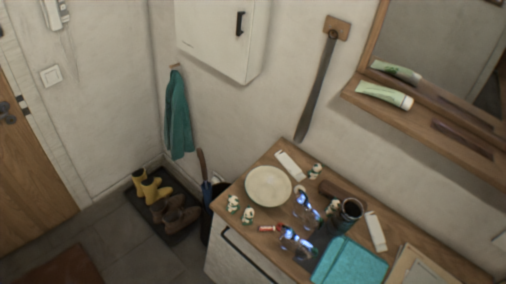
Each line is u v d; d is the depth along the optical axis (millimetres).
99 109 1458
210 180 1637
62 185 1500
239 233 729
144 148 1875
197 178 1777
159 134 1915
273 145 966
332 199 761
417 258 528
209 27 920
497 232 396
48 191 1447
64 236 1570
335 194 739
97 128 1508
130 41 1399
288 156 913
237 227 735
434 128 460
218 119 1296
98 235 1581
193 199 1762
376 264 558
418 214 610
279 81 908
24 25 1014
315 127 853
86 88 1345
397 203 668
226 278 1070
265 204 768
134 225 1635
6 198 1269
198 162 1661
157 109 1777
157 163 2027
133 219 1670
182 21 1023
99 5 1197
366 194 750
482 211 433
